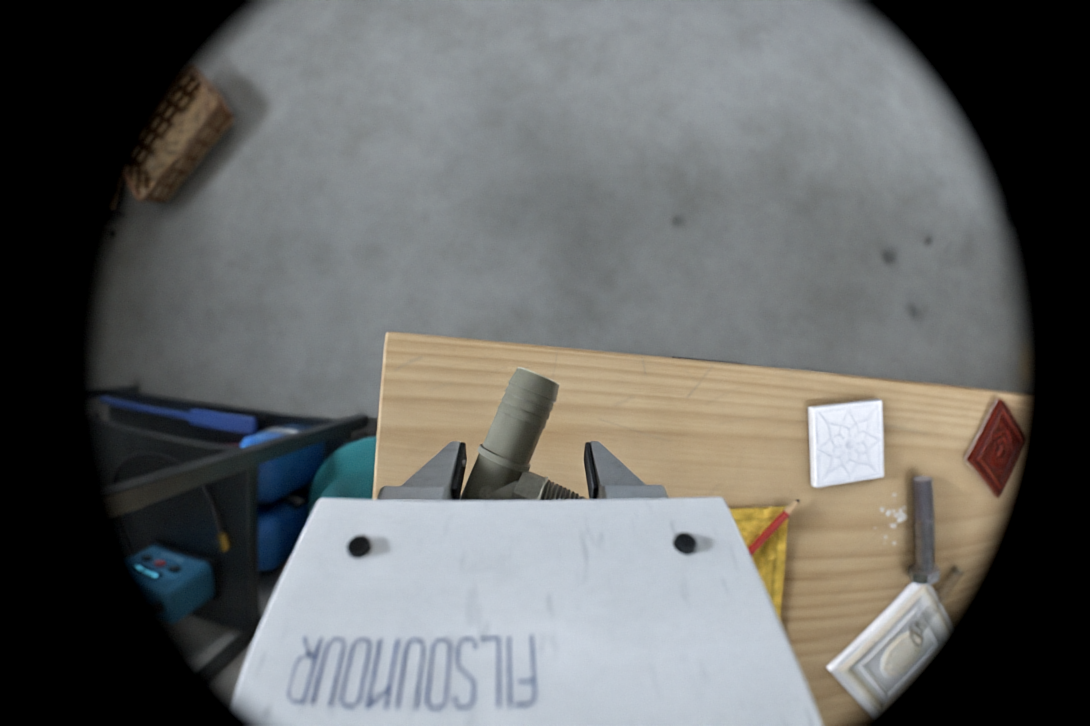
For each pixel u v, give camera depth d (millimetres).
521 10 1237
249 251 1230
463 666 81
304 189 1231
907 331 1262
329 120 1230
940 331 1264
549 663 82
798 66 1251
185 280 1227
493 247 1241
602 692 78
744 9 1247
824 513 350
